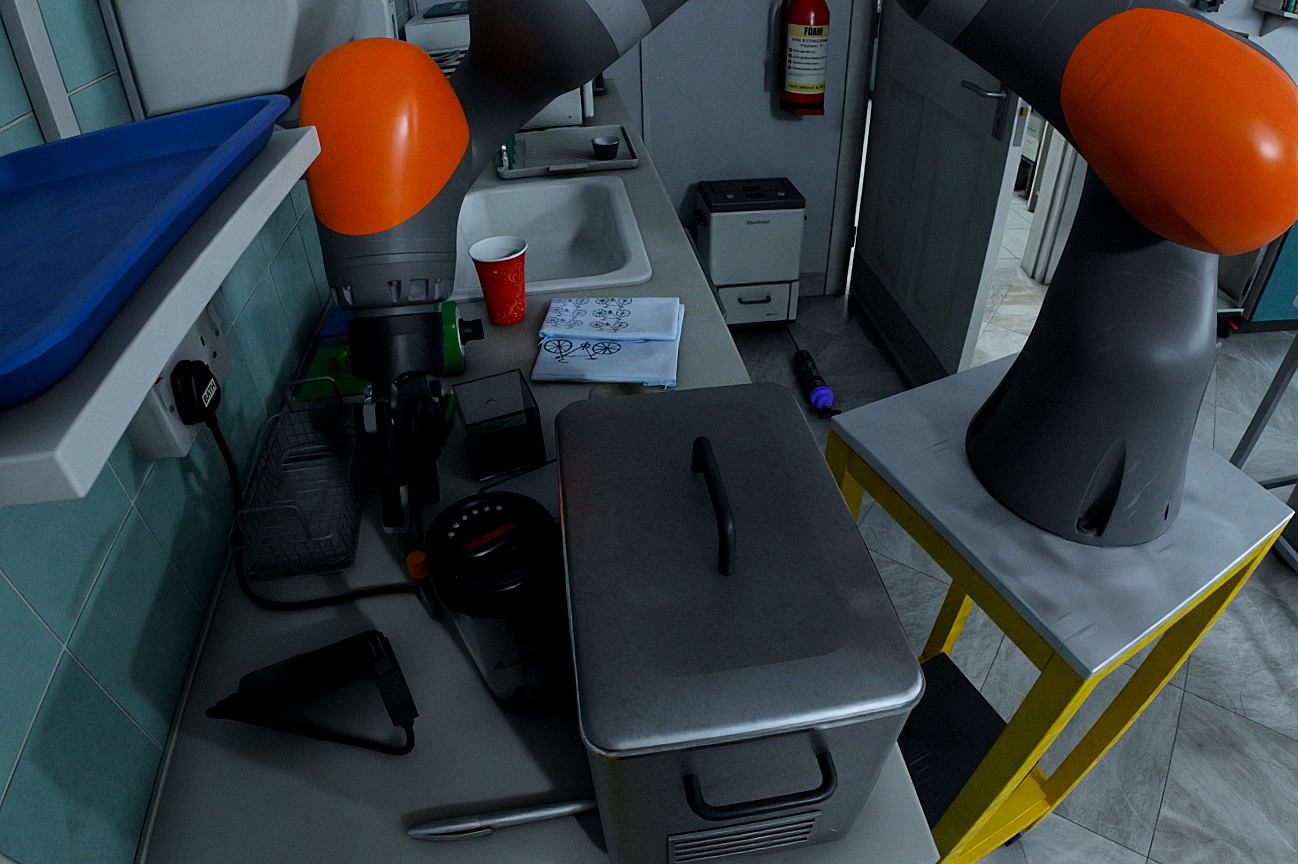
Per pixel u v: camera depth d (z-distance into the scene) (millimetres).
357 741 533
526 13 462
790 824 417
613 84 2173
